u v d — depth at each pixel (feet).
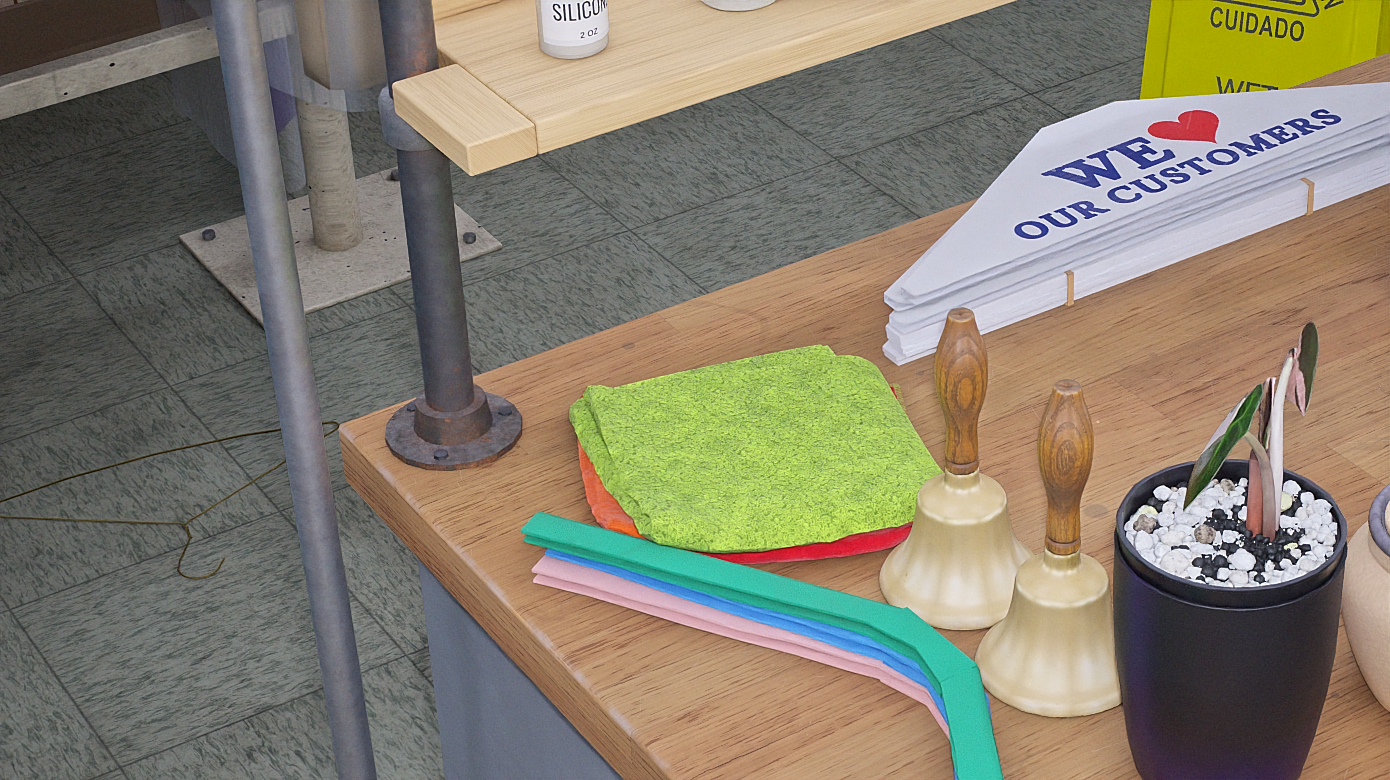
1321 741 4.512
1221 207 5.753
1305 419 5.254
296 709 9.452
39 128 12.983
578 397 5.438
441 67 5.011
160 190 12.442
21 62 13.441
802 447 5.078
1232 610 4.127
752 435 5.120
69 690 9.595
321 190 11.729
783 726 4.609
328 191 11.727
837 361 5.308
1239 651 4.166
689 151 12.491
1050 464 4.462
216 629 9.832
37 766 9.276
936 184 12.140
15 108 10.888
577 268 11.714
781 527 4.902
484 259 11.812
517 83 4.863
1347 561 4.498
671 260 11.729
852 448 5.067
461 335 5.219
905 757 4.531
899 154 12.373
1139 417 5.287
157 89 13.247
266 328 5.045
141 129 12.924
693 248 11.800
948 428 4.719
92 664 9.705
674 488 4.984
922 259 5.558
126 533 10.329
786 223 11.931
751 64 4.915
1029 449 5.219
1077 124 5.922
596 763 5.080
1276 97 5.976
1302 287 5.633
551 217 12.073
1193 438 5.222
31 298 11.737
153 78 13.343
